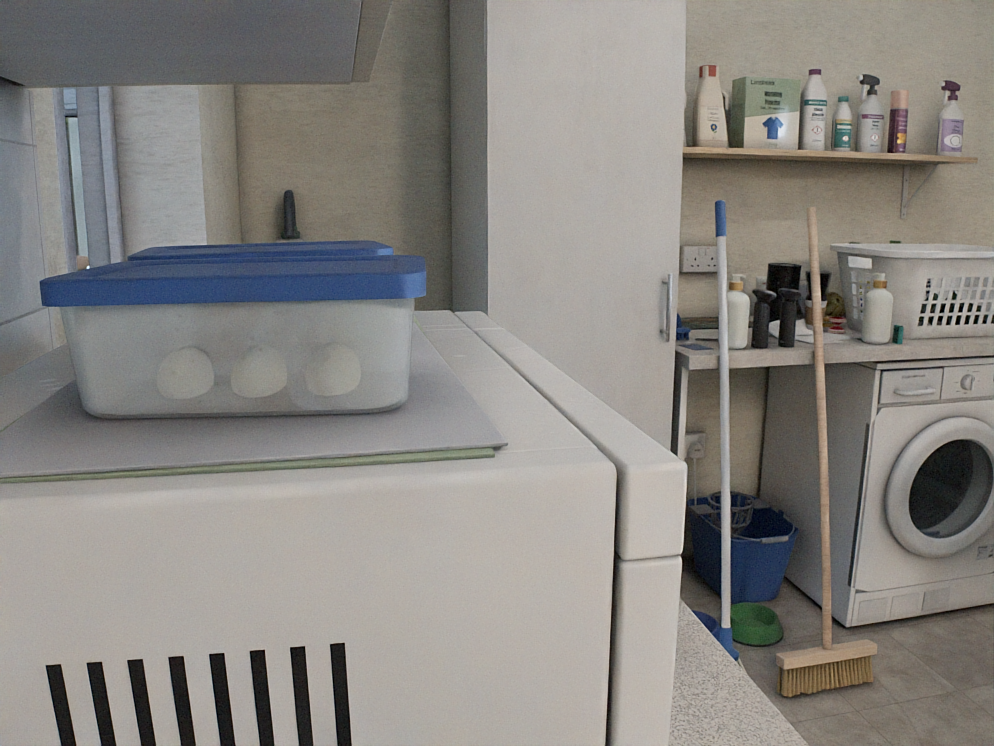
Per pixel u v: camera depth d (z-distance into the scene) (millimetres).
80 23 433
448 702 323
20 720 290
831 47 2516
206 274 351
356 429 351
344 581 303
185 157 1617
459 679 322
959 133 2509
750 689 600
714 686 606
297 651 305
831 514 2358
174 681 298
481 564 312
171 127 1599
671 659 340
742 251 2605
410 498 301
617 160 1871
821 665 2004
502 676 325
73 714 293
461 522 307
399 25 2254
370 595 306
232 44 514
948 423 2179
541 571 318
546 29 1775
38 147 708
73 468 298
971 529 2270
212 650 299
